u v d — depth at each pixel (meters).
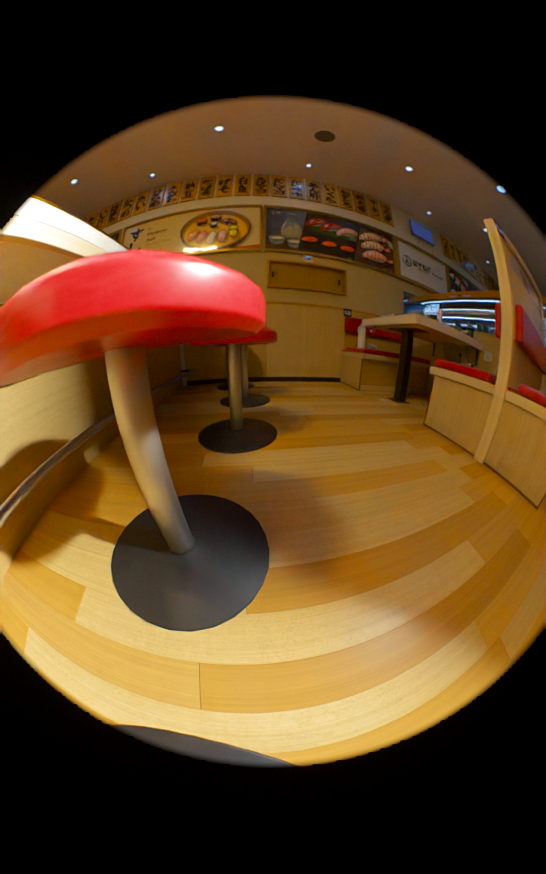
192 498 0.501
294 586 0.297
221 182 0.998
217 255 1.499
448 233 1.185
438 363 0.846
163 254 0.068
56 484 0.418
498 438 0.503
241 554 0.351
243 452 0.752
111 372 0.181
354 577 0.302
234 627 0.220
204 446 0.782
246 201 1.204
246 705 0.086
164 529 0.290
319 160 0.678
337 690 0.103
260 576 0.311
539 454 0.272
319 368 2.126
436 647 0.113
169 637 0.180
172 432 0.919
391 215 1.262
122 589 0.233
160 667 0.122
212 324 0.116
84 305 0.053
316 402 1.394
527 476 0.327
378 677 0.107
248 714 0.069
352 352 1.830
